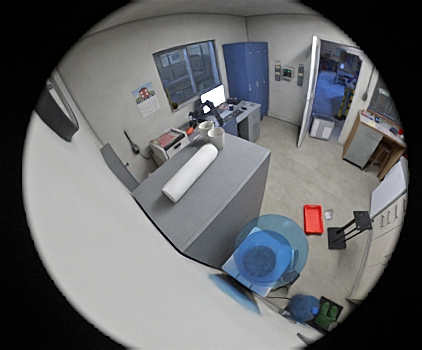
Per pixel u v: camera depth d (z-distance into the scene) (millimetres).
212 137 738
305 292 1130
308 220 1683
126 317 60
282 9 1153
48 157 109
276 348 133
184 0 749
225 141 869
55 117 147
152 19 989
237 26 1843
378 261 773
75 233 88
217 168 742
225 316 193
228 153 798
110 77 1099
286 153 2506
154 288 134
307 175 2131
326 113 3258
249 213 1005
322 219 1564
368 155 1658
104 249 116
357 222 973
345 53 3733
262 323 271
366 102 1498
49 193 81
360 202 1594
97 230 133
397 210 814
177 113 2051
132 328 54
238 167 724
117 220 230
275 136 2851
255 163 723
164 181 746
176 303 136
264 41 2044
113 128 1428
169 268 254
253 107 2293
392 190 1007
